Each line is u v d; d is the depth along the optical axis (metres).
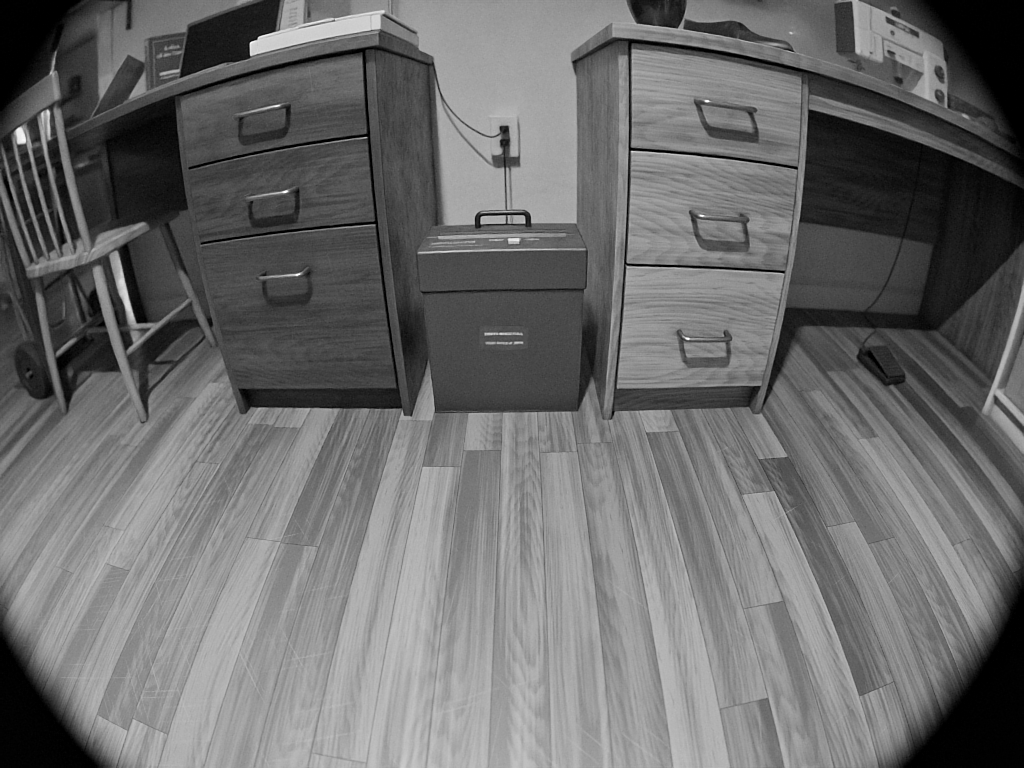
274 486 0.861
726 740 0.436
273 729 0.460
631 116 0.718
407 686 0.539
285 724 0.470
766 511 0.765
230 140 0.750
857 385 1.080
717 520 0.762
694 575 0.672
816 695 0.457
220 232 0.839
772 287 0.851
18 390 1.175
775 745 0.411
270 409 1.078
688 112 0.705
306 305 0.917
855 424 0.945
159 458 0.916
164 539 0.722
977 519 0.630
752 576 0.654
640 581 0.674
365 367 0.982
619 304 0.891
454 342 0.973
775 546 0.696
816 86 0.664
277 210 0.822
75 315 1.759
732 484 0.831
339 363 0.979
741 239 0.809
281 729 0.462
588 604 0.647
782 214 0.779
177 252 1.176
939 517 0.666
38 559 0.613
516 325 0.952
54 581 0.582
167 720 0.431
